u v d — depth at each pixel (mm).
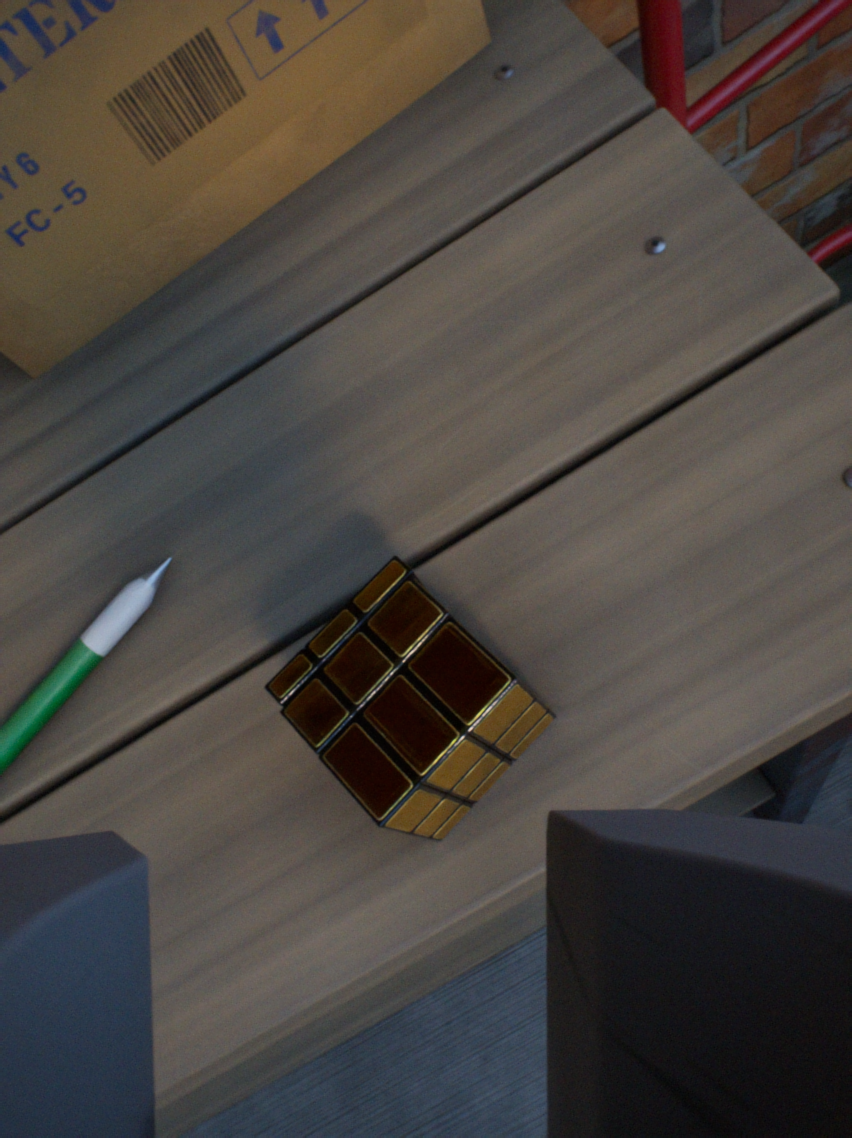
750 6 867
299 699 290
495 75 429
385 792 273
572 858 78
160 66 367
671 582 327
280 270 428
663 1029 61
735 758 303
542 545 346
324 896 327
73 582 404
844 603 308
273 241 435
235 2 363
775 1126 52
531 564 345
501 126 418
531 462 359
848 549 314
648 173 387
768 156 1047
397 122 437
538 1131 1048
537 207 397
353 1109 1111
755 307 353
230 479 397
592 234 385
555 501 350
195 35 365
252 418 405
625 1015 65
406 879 320
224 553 386
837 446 326
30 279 408
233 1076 850
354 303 416
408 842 324
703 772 304
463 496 362
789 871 52
